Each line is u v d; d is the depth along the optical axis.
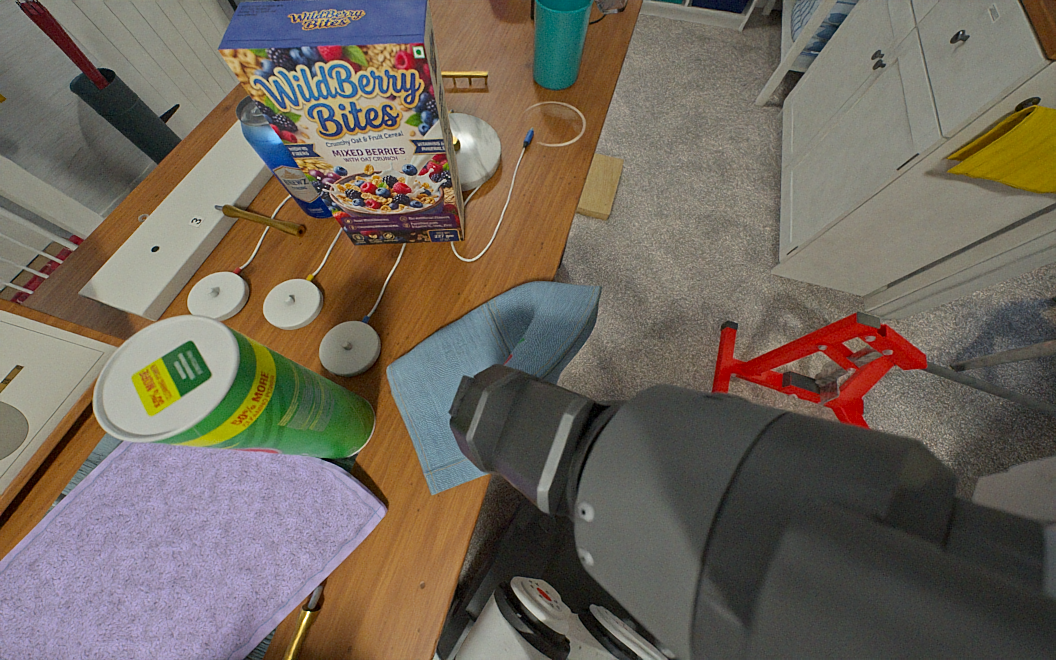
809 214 1.240
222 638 0.257
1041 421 1.158
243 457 0.298
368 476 0.304
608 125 1.734
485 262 0.391
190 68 1.576
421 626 0.262
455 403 0.162
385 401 0.330
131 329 0.361
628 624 0.816
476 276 0.383
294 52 0.215
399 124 0.262
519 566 0.844
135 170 1.492
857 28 1.288
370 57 0.219
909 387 1.205
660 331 1.294
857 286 1.312
